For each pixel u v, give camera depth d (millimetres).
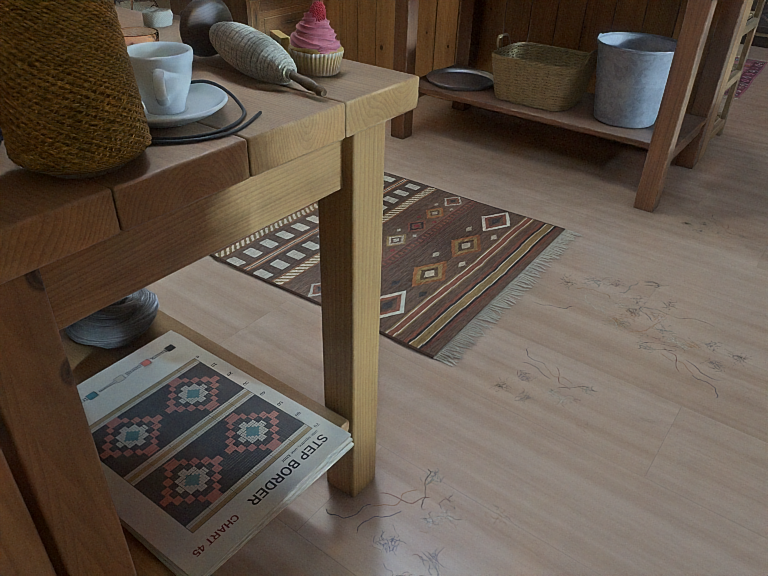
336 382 1005
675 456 1233
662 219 2065
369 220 852
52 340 531
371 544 1056
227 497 871
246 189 675
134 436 957
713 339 1544
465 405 1333
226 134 589
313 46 740
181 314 1568
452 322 1563
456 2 2785
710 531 1095
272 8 2962
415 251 1841
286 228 1934
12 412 525
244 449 942
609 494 1154
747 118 2938
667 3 2299
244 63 725
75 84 457
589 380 1408
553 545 1064
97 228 496
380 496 1137
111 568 688
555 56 2467
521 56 2525
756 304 1674
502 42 2741
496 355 1471
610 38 2231
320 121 661
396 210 2053
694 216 2090
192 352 1122
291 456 933
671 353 1495
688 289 1725
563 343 1515
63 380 554
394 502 1127
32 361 523
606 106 2183
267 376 1093
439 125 2741
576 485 1169
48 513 592
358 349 952
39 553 538
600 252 1877
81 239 488
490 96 2439
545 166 2401
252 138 594
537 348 1497
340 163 788
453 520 1099
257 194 690
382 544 1055
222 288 1667
